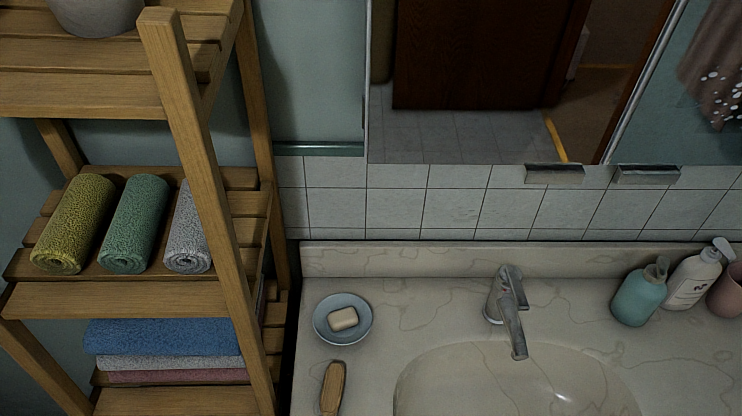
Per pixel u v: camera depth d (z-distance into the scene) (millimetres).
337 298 1032
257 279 746
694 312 1052
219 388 939
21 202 958
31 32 524
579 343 996
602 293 1077
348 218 985
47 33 524
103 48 508
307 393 915
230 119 829
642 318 999
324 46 740
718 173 916
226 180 849
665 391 936
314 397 910
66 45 510
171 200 815
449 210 974
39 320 1243
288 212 971
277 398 951
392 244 1023
